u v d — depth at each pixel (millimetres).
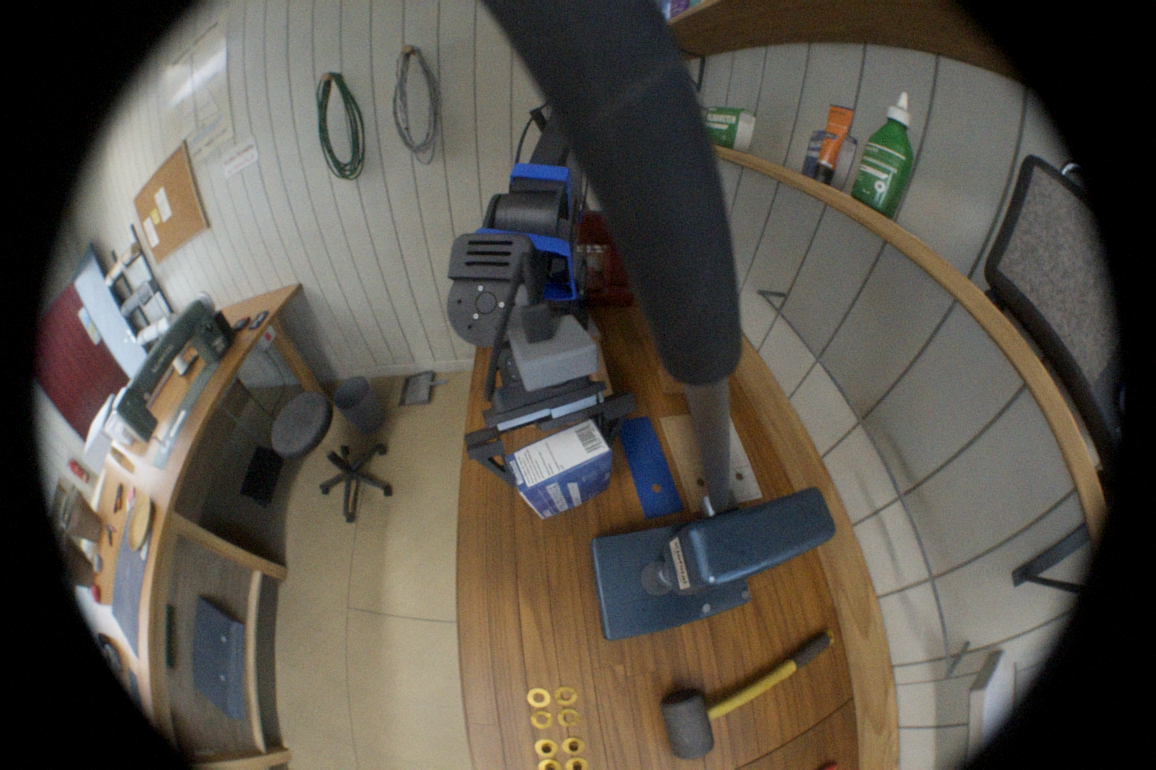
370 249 1181
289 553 952
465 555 397
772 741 176
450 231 1216
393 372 1795
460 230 1223
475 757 182
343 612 851
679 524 408
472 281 184
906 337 259
